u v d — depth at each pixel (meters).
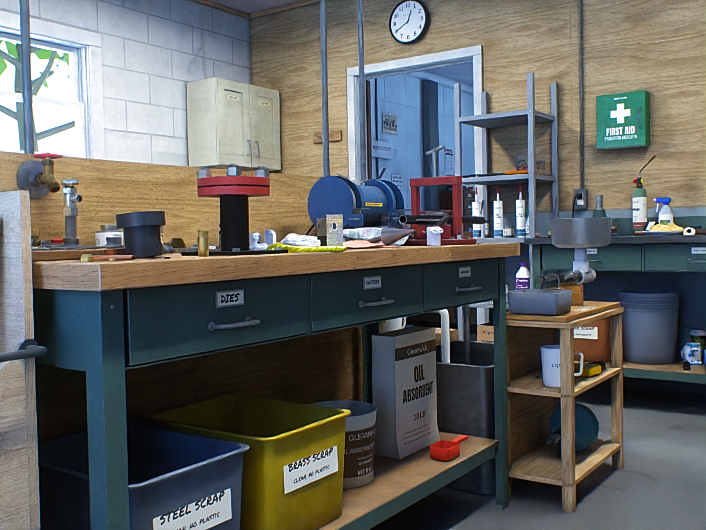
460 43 4.987
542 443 2.960
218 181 1.558
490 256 2.360
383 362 2.405
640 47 4.342
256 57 6.005
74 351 1.298
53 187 1.737
